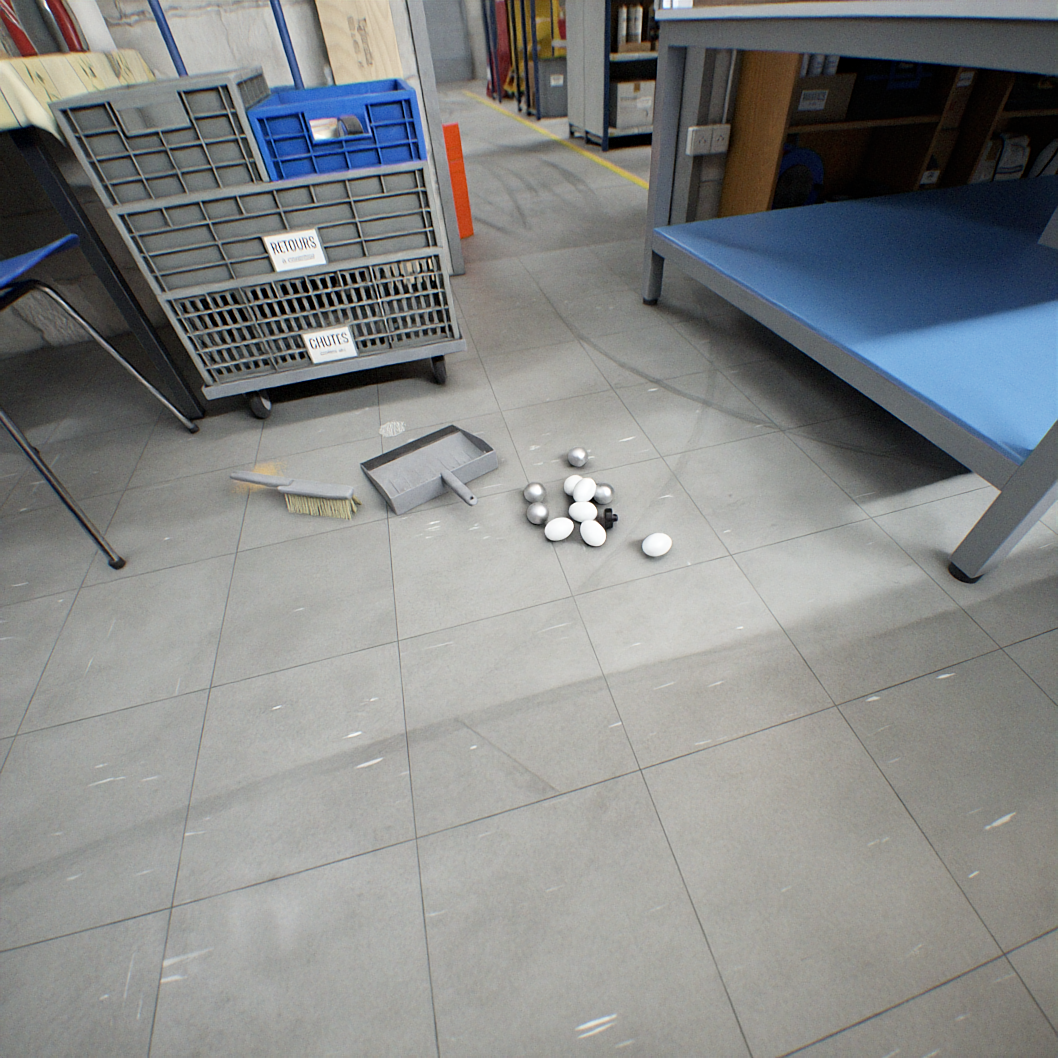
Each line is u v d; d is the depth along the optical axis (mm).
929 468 1035
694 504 1001
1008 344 910
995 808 601
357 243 1042
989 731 665
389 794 660
